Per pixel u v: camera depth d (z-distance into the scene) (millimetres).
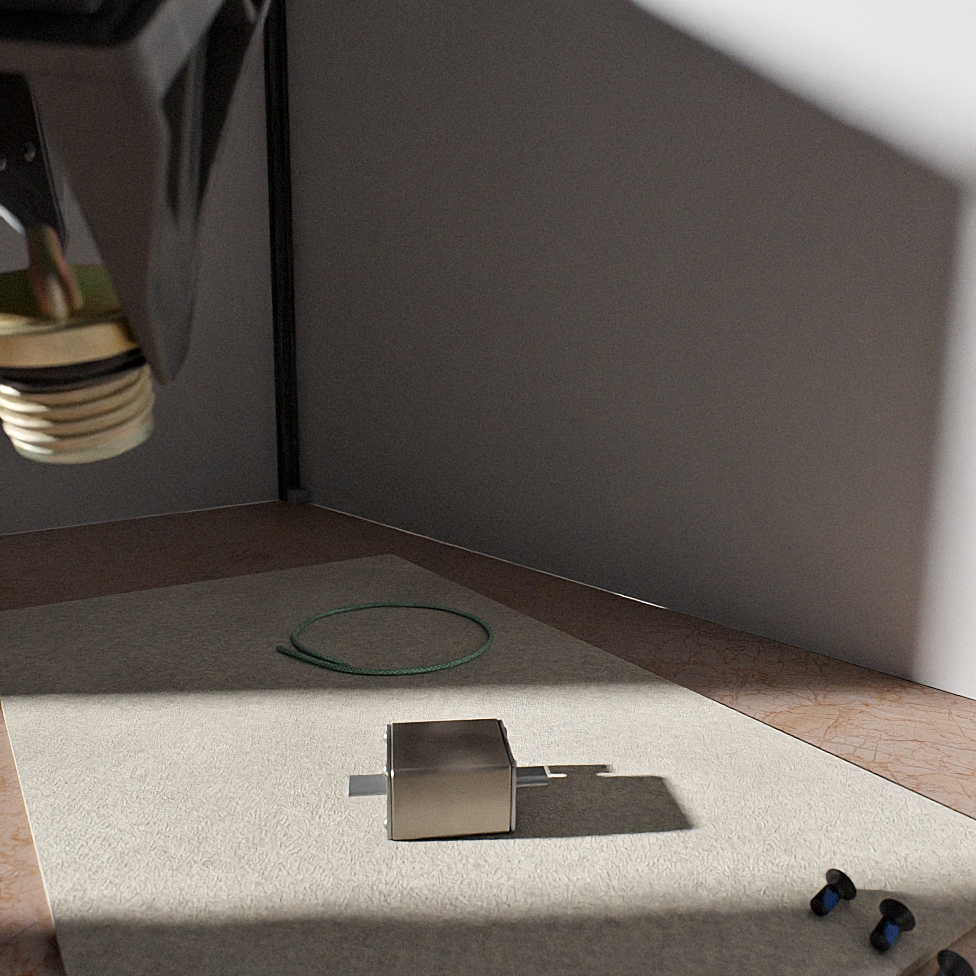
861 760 404
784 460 545
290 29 941
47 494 865
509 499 749
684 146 576
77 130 145
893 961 267
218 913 286
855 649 522
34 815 343
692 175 574
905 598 496
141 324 184
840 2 488
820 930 280
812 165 510
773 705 464
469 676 489
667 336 603
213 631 560
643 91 596
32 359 182
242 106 945
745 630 580
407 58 791
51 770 379
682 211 583
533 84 675
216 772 379
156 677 484
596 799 359
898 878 308
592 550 680
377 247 860
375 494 911
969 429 460
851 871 312
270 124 961
